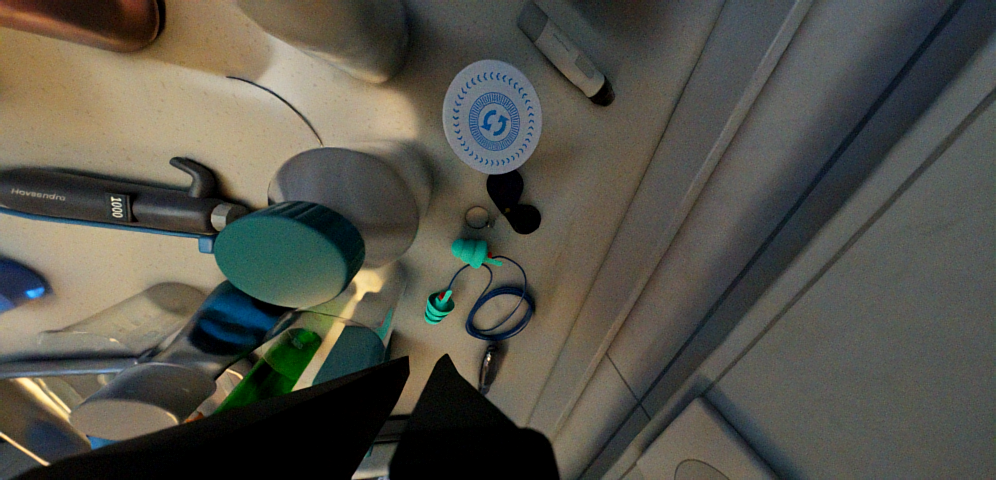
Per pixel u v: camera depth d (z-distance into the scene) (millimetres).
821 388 100
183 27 137
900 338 84
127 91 144
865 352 90
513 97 100
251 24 142
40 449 232
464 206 223
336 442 68
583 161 226
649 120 220
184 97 151
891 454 83
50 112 142
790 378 108
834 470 94
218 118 159
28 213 148
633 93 206
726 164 187
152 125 154
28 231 166
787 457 107
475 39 166
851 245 96
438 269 250
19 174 138
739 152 179
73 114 144
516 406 419
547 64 182
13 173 137
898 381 83
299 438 57
